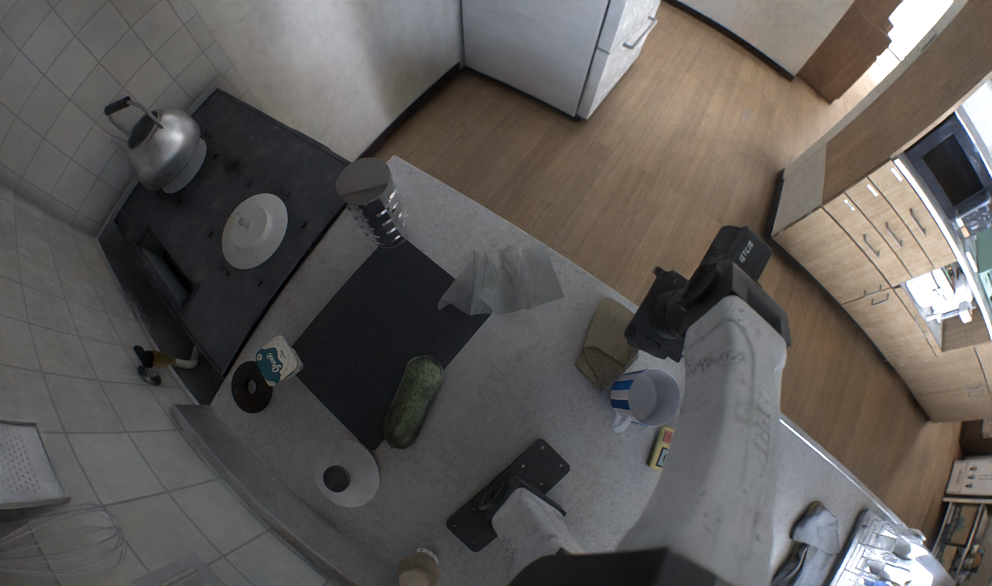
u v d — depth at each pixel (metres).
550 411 0.528
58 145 0.367
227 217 0.607
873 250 0.956
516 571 0.220
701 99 1.746
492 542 0.480
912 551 0.268
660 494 0.151
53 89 0.278
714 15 1.867
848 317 1.440
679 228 1.534
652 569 0.092
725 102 1.753
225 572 0.256
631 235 1.521
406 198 0.608
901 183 0.684
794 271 1.496
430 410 0.527
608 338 0.525
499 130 1.645
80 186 0.482
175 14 0.460
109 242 0.629
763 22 1.633
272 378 0.480
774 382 0.173
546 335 0.555
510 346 0.551
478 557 0.473
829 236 1.144
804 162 1.353
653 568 0.092
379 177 0.443
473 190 1.564
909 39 2.239
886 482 1.187
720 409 0.157
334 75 1.093
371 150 1.576
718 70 1.830
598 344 0.522
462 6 1.330
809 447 0.502
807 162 1.319
